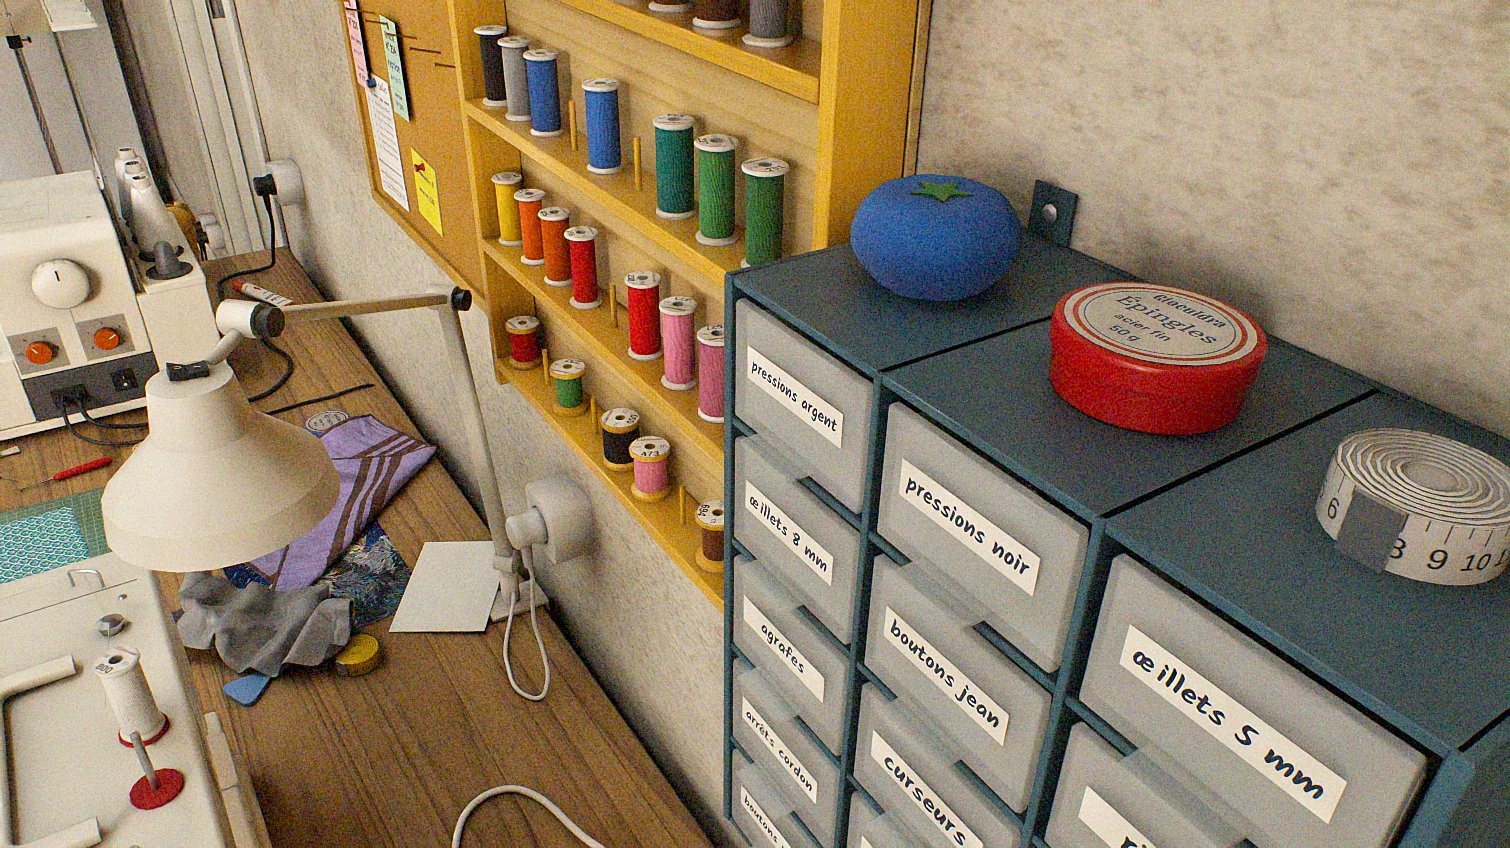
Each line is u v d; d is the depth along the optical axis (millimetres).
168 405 623
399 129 1193
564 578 1175
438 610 1181
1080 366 311
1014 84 435
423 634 1156
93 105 4049
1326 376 343
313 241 1931
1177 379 297
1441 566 252
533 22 808
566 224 817
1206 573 257
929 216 369
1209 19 356
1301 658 235
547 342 982
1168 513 277
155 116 4158
